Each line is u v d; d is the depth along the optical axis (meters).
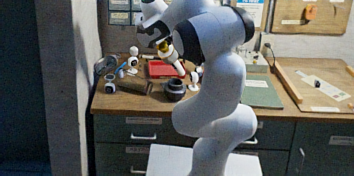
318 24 1.882
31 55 2.075
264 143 1.542
